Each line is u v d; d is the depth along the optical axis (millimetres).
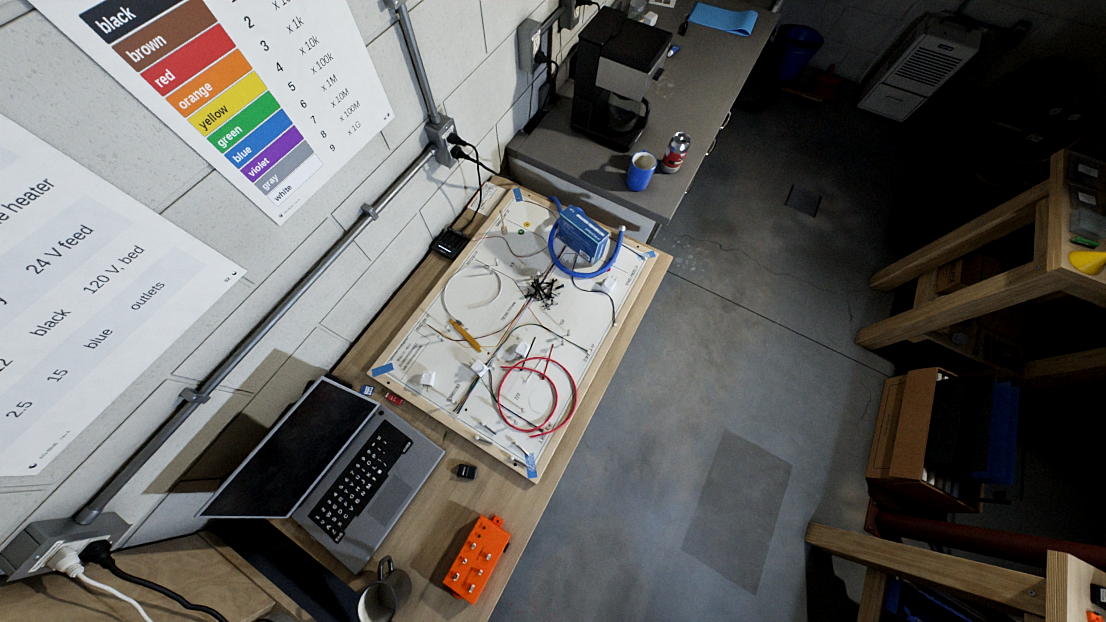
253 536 958
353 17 594
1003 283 1312
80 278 452
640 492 1634
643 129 1279
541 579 1506
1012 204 1444
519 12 966
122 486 606
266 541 970
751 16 1506
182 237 528
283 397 877
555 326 1009
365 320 1020
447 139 877
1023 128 2212
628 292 1051
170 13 412
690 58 1433
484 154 1153
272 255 672
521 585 1497
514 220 1150
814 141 2488
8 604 501
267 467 720
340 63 609
